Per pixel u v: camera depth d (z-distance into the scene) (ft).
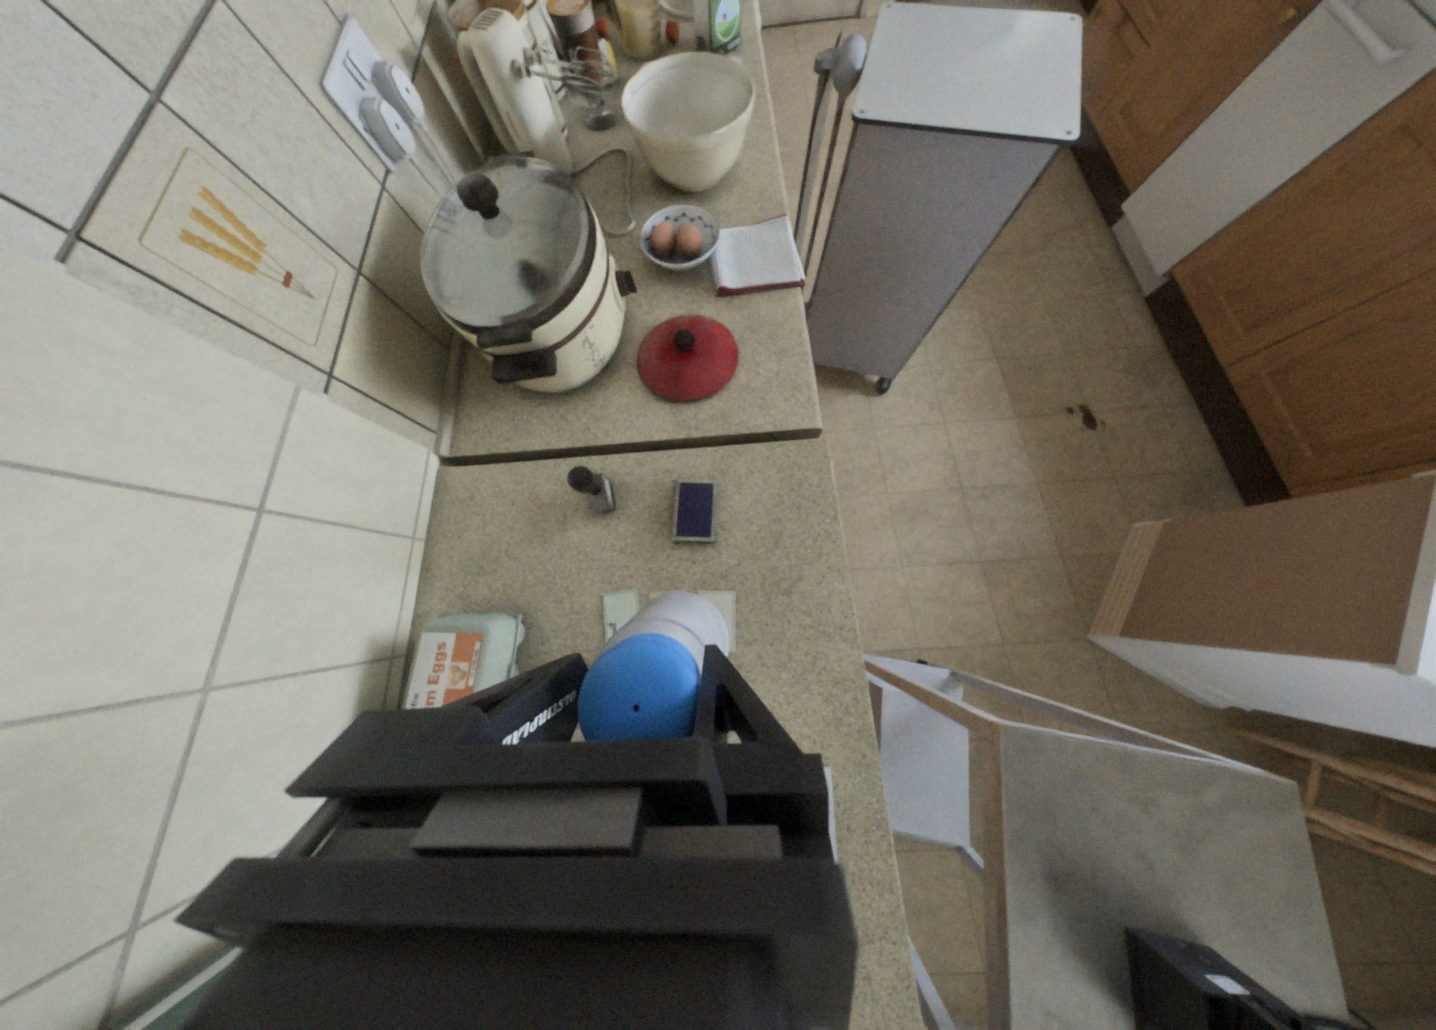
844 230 3.107
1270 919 1.268
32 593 0.690
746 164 2.131
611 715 0.328
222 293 0.986
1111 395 4.784
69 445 0.740
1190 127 4.398
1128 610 3.761
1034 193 5.821
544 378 1.560
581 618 1.460
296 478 1.126
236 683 0.959
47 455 0.716
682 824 0.219
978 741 3.791
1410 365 3.112
